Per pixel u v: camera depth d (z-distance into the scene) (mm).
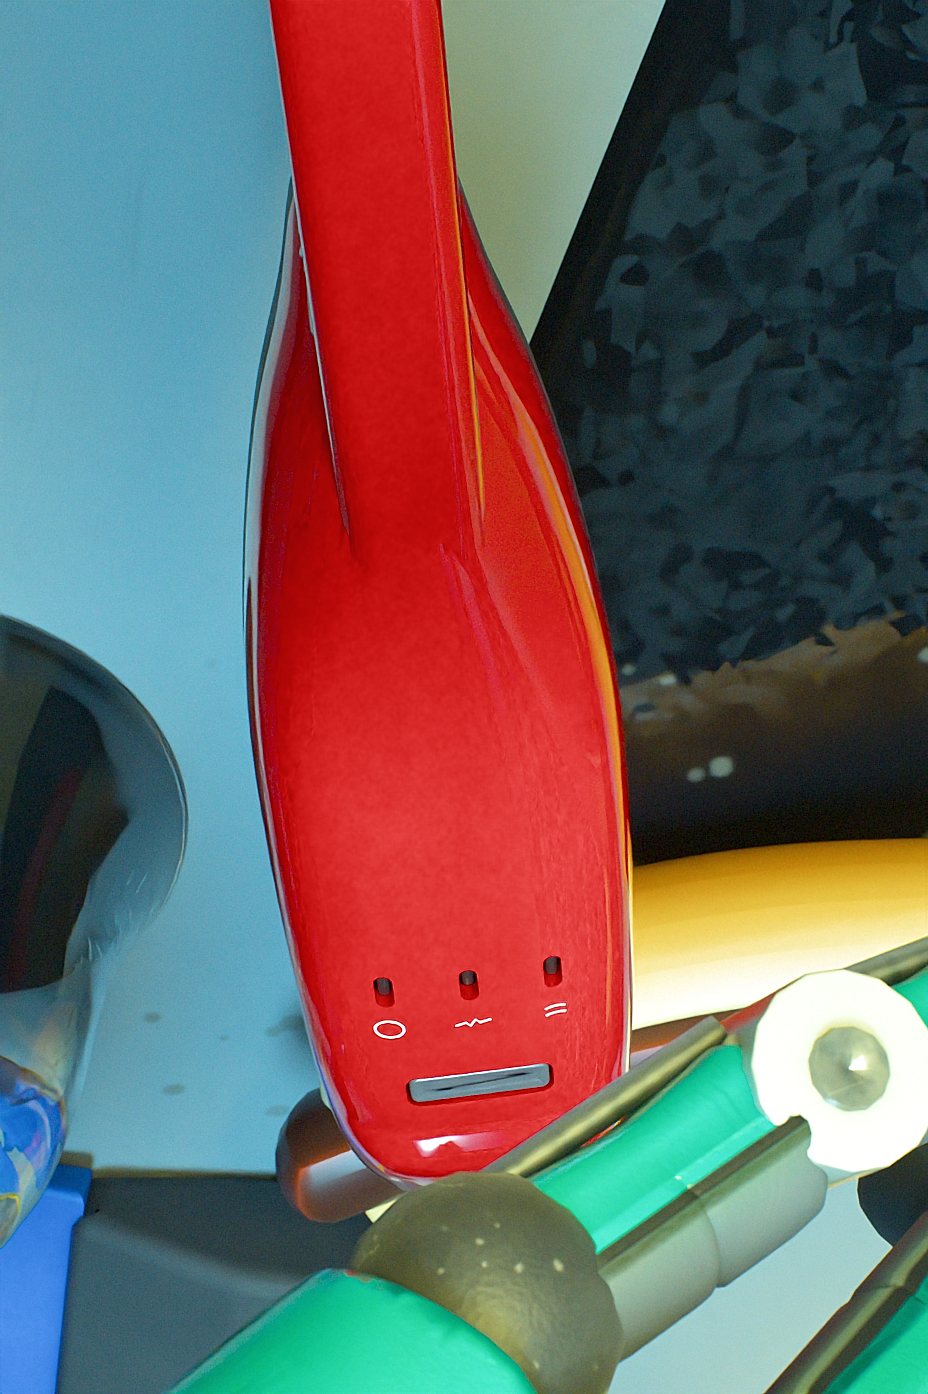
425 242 208
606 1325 131
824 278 396
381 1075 279
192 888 470
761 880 451
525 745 247
